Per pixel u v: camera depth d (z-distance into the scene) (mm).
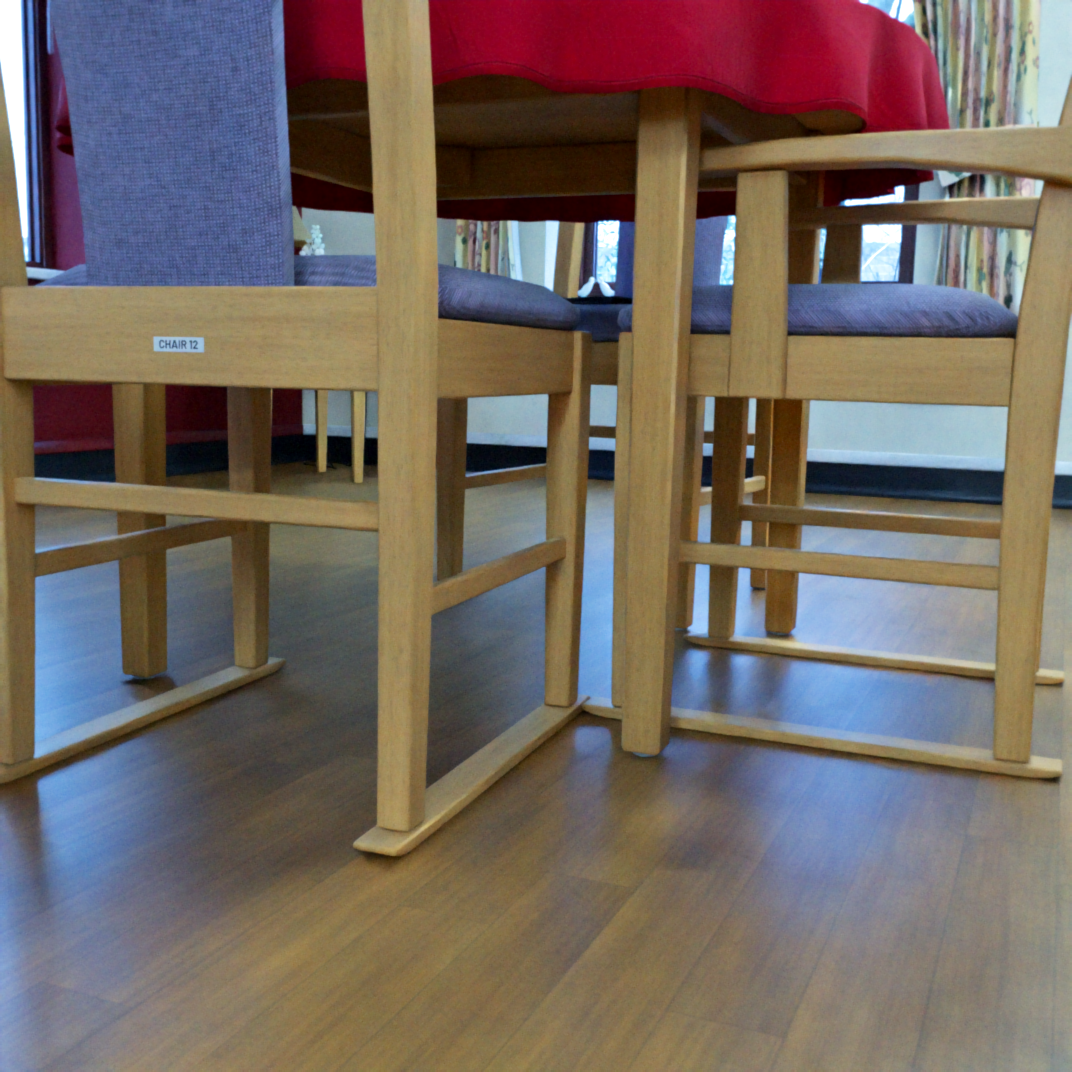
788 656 1722
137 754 1235
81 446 3698
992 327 1209
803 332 1273
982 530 1615
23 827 1039
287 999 771
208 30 960
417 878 956
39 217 3812
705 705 1464
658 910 910
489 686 1526
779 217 1229
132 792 1128
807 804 1139
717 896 937
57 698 1427
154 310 1040
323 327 986
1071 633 1920
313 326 989
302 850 1005
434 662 1640
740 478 1731
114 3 981
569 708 1390
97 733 1258
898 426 3896
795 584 1844
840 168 1217
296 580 2216
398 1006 766
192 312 1027
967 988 805
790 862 1004
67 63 1020
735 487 1729
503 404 4429
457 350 1043
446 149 1930
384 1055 712
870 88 1254
